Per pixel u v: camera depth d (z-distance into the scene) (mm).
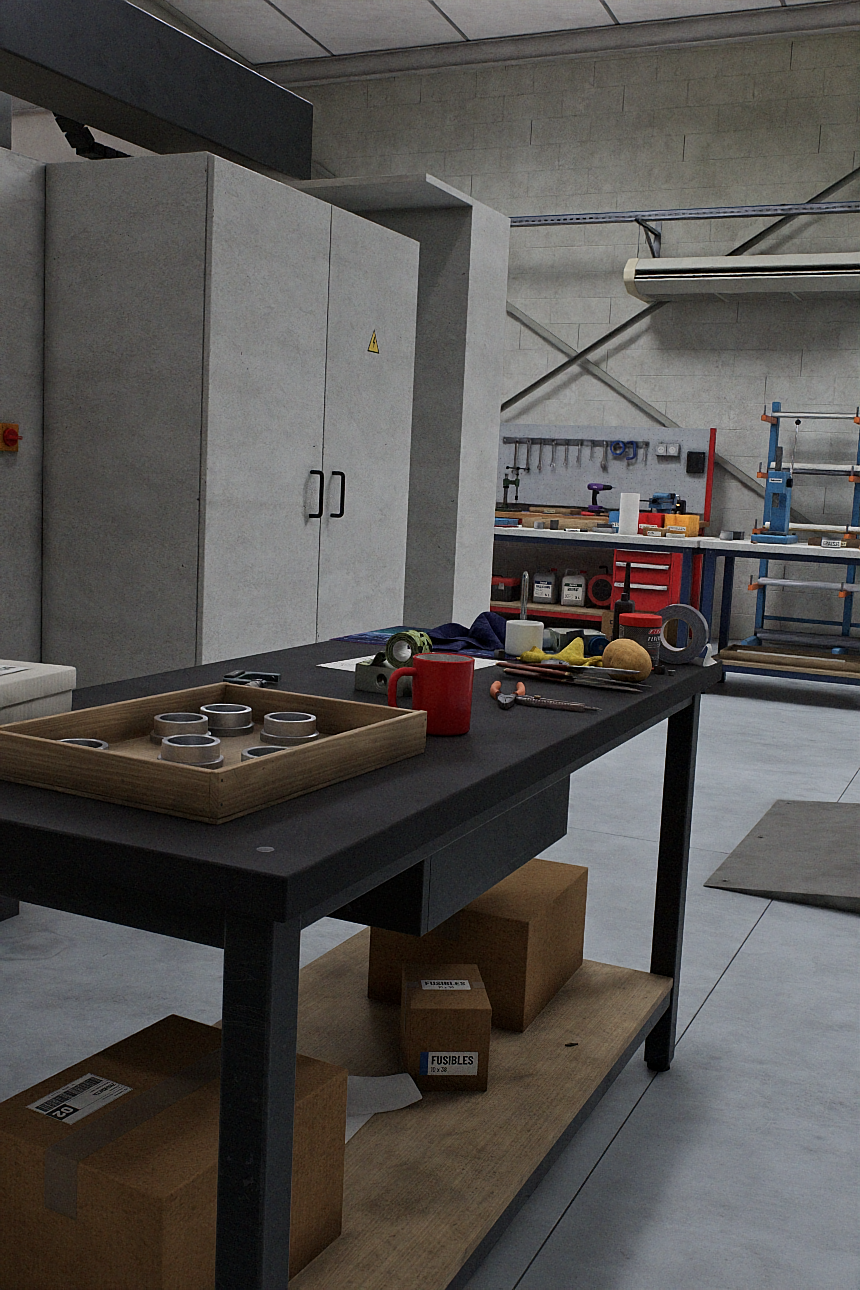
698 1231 1985
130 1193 1294
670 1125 2310
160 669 3728
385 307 4462
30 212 3705
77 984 2807
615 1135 2269
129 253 3638
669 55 9662
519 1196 1760
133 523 3720
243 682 1873
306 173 5172
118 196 3635
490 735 1634
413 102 10586
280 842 1123
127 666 3779
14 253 3664
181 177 3539
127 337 3668
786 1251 1943
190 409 3598
